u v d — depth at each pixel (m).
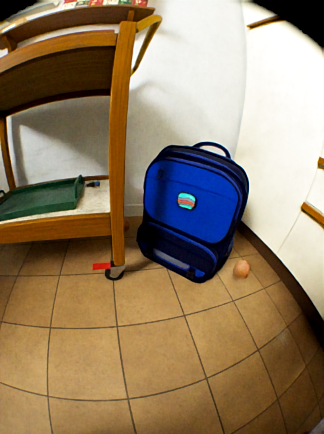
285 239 0.451
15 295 0.374
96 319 0.373
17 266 0.471
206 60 0.303
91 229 0.343
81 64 0.160
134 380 0.254
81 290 0.442
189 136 0.602
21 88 0.170
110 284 0.474
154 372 0.273
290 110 0.235
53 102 0.371
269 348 0.287
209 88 0.424
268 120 0.369
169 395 0.224
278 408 0.115
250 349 0.299
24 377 0.191
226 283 0.504
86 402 0.191
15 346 0.248
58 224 0.313
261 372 0.232
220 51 0.243
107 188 0.529
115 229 0.350
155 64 0.333
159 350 0.320
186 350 0.319
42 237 0.324
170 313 0.408
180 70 0.358
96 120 0.487
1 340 0.242
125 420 0.168
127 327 0.366
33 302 0.373
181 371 0.274
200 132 0.591
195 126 0.568
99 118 0.484
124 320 0.381
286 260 0.445
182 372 0.272
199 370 0.273
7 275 0.427
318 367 0.147
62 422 0.130
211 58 0.290
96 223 0.335
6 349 0.229
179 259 0.476
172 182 0.366
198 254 0.439
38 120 0.403
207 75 0.370
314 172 0.257
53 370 0.235
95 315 0.382
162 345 0.331
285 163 0.378
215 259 0.410
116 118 0.197
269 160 0.456
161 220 0.458
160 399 0.216
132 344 0.329
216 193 0.318
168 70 0.359
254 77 0.287
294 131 0.272
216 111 0.513
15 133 0.396
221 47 0.220
